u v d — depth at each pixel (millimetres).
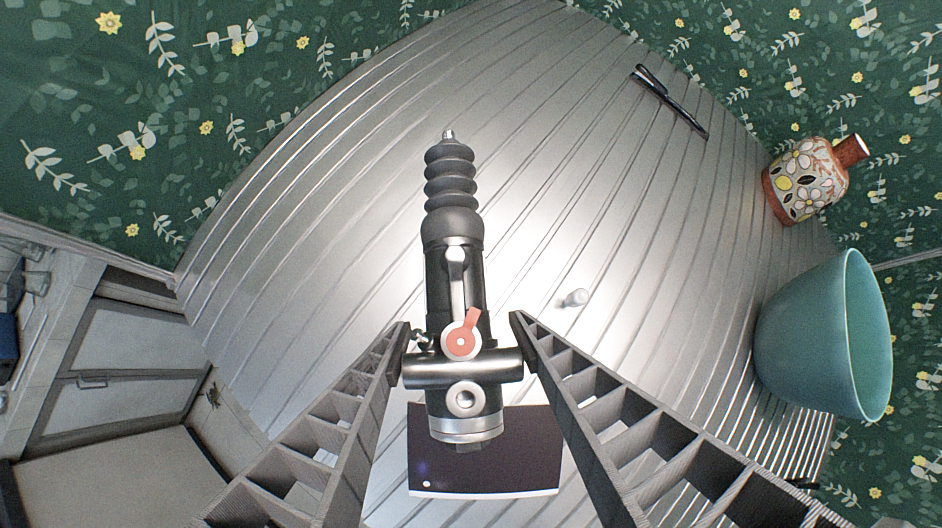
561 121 526
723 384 382
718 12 399
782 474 304
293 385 350
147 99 189
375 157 465
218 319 367
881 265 366
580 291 353
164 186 289
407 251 433
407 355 74
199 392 948
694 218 472
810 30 251
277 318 389
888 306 313
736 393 373
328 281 401
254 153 453
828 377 191
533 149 486
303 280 405
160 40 159
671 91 587
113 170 186
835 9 182
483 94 521
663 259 442
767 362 332
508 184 475
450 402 68
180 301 362
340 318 387
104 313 364
